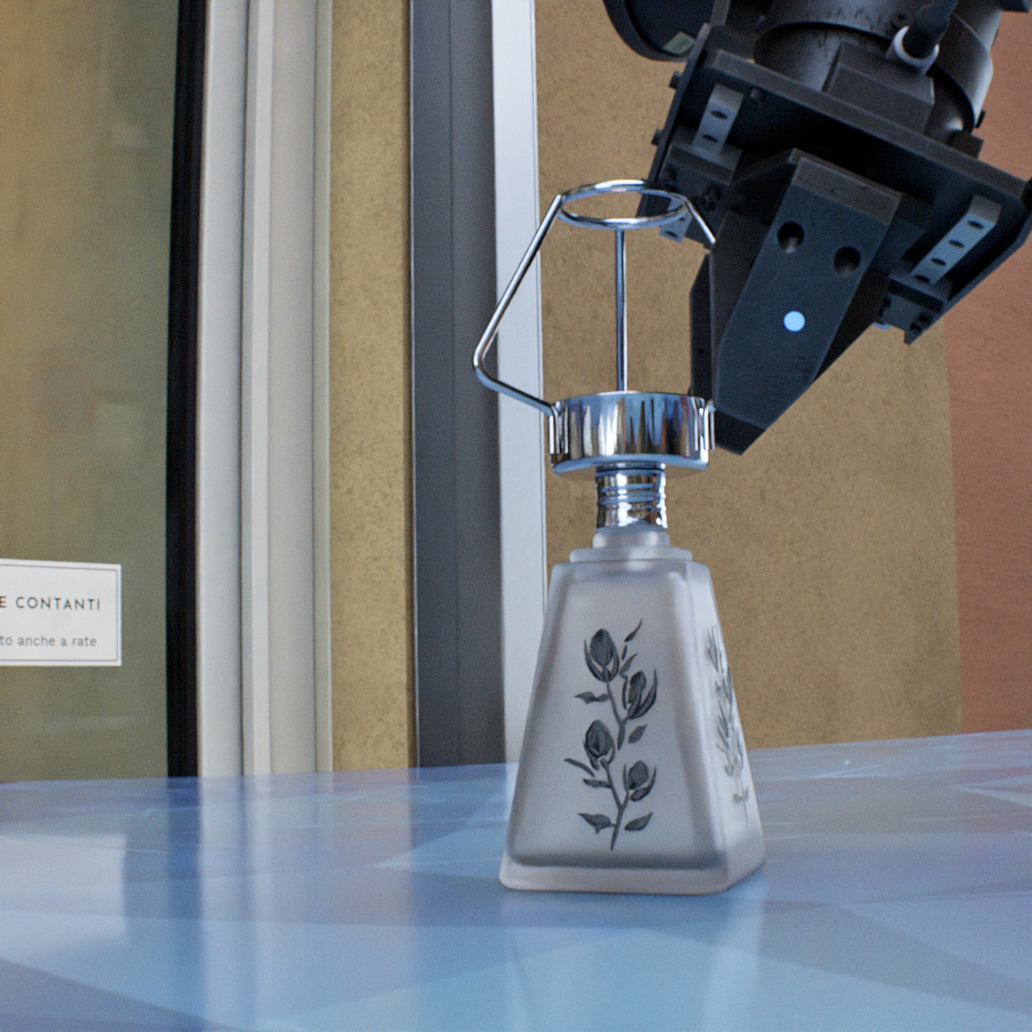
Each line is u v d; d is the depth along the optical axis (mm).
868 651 1547
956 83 375
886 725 1565
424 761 1076
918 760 799
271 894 364
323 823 539
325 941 299
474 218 1120
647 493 385
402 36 1121
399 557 1088
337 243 1155
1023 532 1851
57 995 244
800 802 582
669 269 1343
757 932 299
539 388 1068
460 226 1130
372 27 1144
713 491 1365
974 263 382
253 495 1104
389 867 415
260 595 1102
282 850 456
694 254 1373
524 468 1050
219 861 429
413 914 333
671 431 376
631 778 361
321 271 1166
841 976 252
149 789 697
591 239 1266
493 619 1085
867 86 341
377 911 337
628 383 1287
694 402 382
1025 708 1823
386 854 445
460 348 1123
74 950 285
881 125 338
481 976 263
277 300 1143
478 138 1122
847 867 391
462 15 1142
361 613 1113
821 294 351
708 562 1352
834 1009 228
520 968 269
